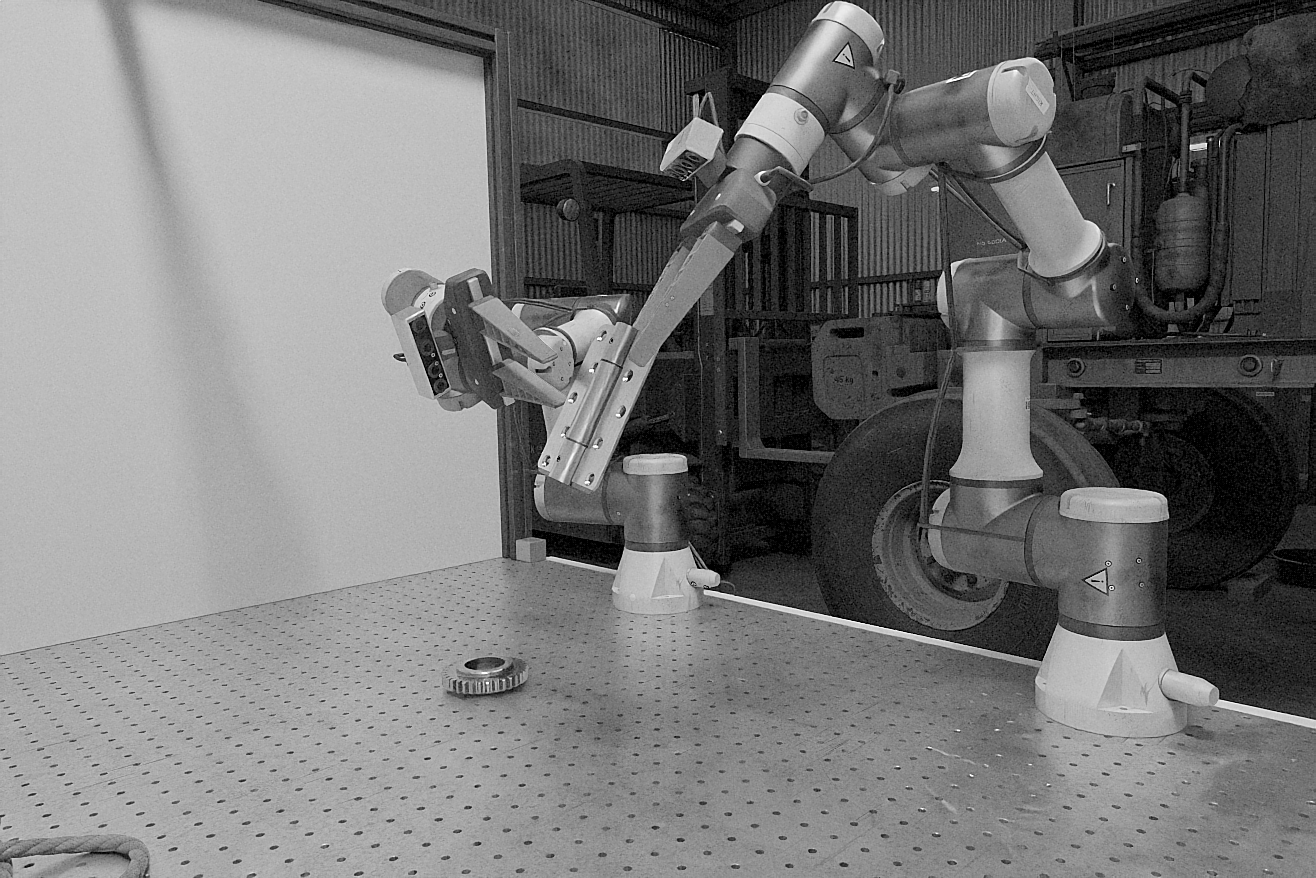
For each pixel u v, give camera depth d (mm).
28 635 1134
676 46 10102
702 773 754
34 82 1113
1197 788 709
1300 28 2748
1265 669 3124
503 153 1542
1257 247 2875
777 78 758
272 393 1330
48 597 1147
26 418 1122
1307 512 6094
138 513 1214
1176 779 725
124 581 1206
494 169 1560
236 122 1278
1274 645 3374
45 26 1118
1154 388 3290
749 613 1228
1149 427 3285
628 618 1217
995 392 906
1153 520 808
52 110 1127
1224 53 7168
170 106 1219
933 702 901
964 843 636
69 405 1153
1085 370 3271
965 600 2894
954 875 597
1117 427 3105
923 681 956
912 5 8998
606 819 681
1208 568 4045
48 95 1123
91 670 1052
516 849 642
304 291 1356
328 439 1392
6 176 1097
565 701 922
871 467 2878
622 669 1015
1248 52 2814
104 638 1179
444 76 1502
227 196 1274
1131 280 828
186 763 796
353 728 865
